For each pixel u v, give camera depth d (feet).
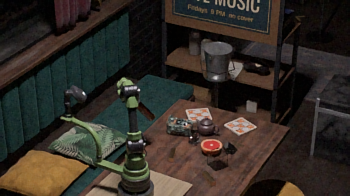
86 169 14.128
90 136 14.487
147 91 16.786
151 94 16.668
